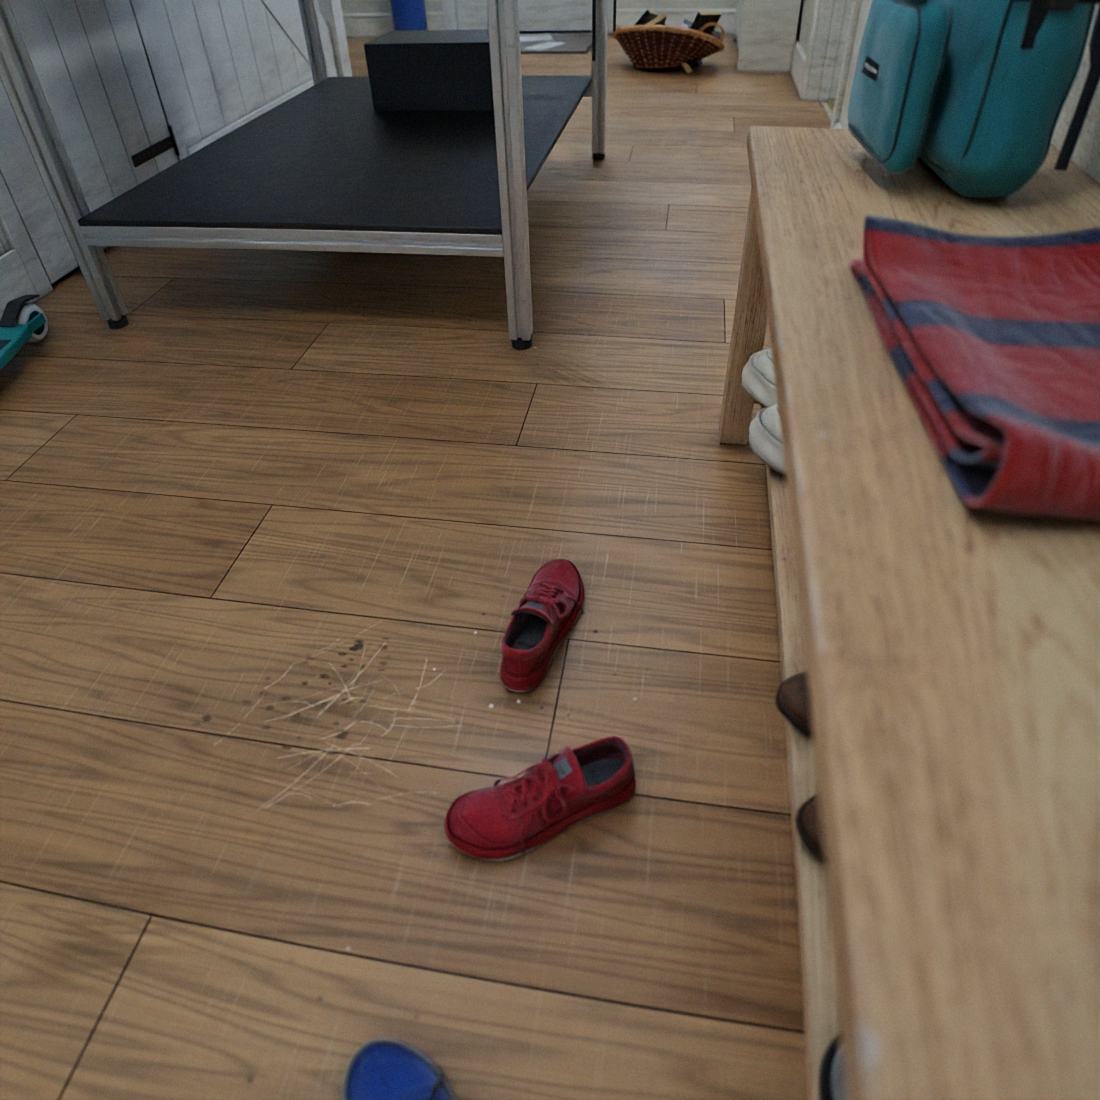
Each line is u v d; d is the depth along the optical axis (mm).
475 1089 571
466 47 1837
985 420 405
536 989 624
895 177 779
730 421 1166
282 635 925
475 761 788
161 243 1420
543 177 2227
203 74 2224
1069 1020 213
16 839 732
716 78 3197
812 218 694
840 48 2739
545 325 1514
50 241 1721
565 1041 594
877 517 381
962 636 322
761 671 864
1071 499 352
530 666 832
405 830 733
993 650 316
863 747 284
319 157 1659
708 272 1685
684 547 1021
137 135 1965
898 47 666
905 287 511
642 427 1236
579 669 874
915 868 249
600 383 1342
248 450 1222
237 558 1031
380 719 830
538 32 4198
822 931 531
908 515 382
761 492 1103
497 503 1102
